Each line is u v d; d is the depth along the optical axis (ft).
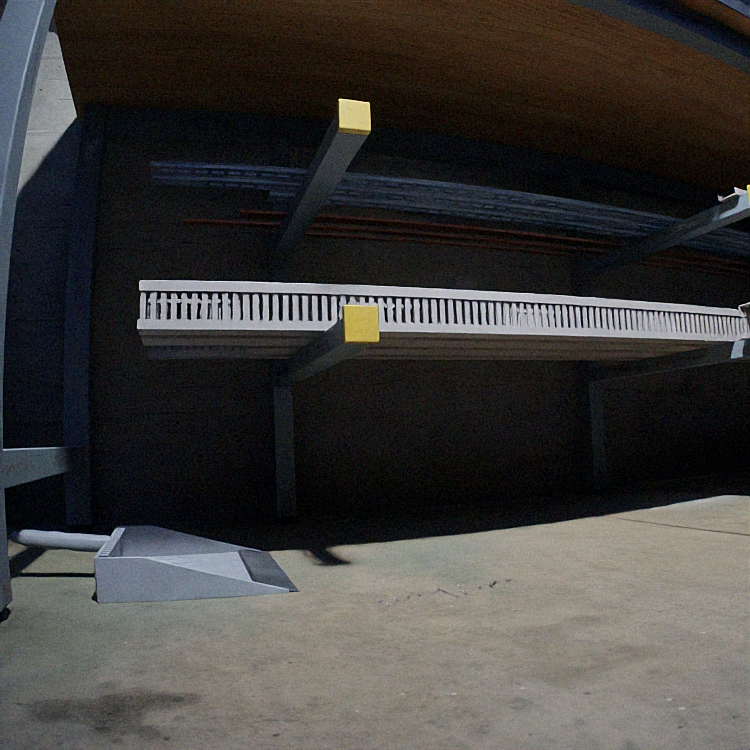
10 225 1.728
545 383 4.841
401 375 4.459
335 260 4.396
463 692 1.158
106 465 3.753
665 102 3.867
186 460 3.922
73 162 3.865
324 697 1.161
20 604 1.744
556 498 4.480
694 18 2.759
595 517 3.399
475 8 2.959
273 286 2.441
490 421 4.647
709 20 2.810
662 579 1.886
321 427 4.233
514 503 4.348
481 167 4.658
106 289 3.868
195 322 2.337
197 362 4.014
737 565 1.915
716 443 5.413
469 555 2.587
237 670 1.311
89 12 2.697
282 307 2.578
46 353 3.700
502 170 4.716
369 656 1.404
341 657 1.402
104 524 3.705
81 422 3.451
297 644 1.503
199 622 1.688
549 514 3.670
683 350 3.592
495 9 2.963
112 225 3.919
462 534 3.146
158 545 2.659
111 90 3.516
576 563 2.272
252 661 1.374
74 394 3.454
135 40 3.030
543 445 4.775
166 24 2.929
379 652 1.430
